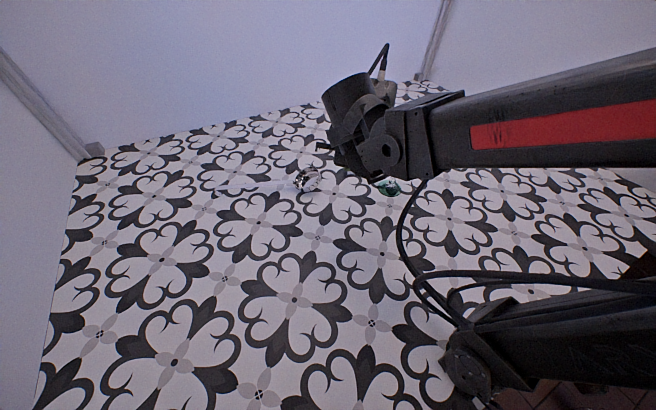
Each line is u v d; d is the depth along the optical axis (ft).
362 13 2.467
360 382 1.084
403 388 1.074
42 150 1.673
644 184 1.998
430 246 1.572
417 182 1.981
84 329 1.199
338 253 1.521
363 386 1.075
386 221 1.701
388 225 1.678
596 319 0.516
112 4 1.630
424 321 1.263
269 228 1.636
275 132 2.424
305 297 1.331
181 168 2.024
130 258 1.462
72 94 1.829
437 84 3.318
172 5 1.770
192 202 1.775
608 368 0.524
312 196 1.845
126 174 1.958
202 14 1.883
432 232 1.647
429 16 2.867
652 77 0.319
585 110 0.383
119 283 1.358
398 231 1.145
